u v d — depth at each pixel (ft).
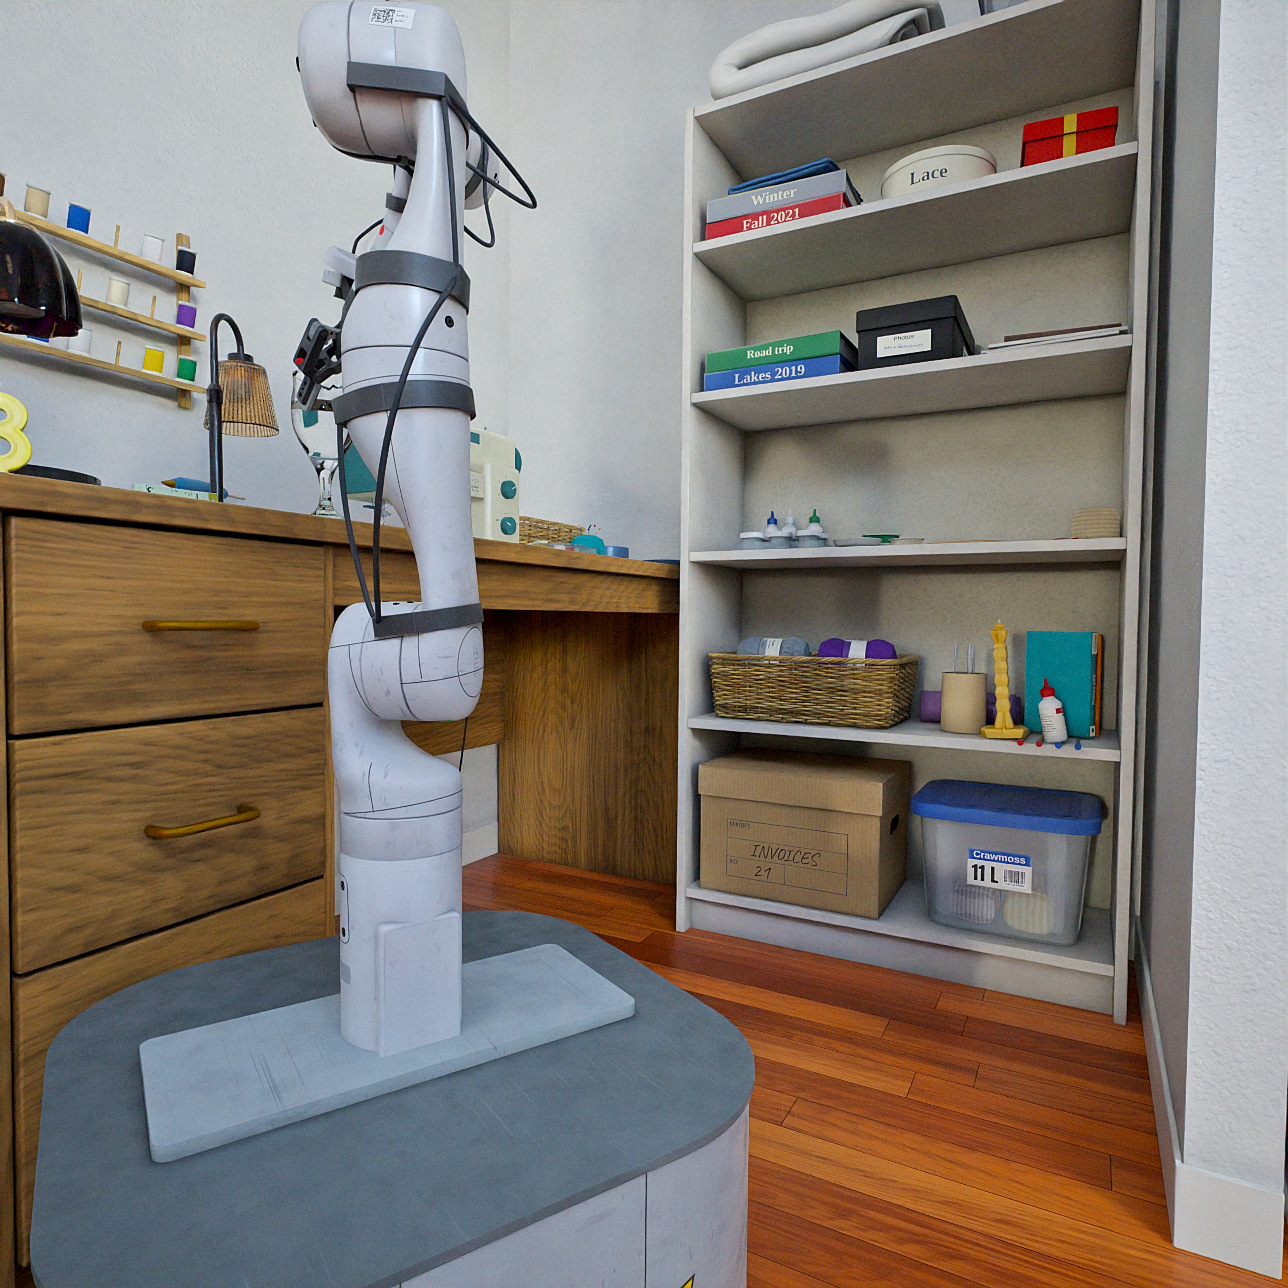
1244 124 2.572
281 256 5.171
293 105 5.221
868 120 5.258
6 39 3.847
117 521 2.454
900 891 5.364
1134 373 4.113
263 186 5.047
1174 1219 2.714
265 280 5.075
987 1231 2.780
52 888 2.304
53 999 2.313
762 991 4.558
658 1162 1.652
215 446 3.597
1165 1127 3.021
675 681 6.294
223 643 2.743
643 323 6.552
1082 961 4.301
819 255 5.287
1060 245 5.104
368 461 1.948
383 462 1.629
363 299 1.883
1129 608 4.148
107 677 2.420
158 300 4.499
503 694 7.069
